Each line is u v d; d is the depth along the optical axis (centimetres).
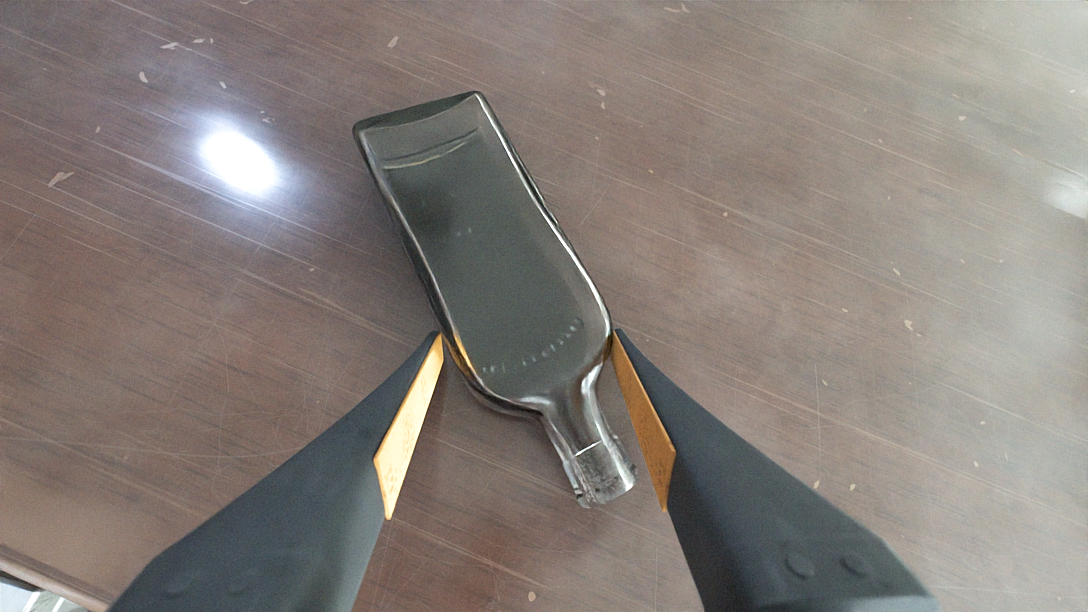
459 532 17.5
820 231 25.8
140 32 24.6
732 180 26.4
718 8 32.4
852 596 7.3
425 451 18.5
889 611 7.4
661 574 17.9
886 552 8.1
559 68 27.9
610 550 18.0
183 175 21.7
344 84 25.2
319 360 19.3
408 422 13.5
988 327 24.8
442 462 18.4
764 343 22.5
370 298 20.6
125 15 24.9
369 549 10.4
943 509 20.5
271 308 19.8
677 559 18.2
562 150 25.5
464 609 16.6
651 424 12.8
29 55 23.1
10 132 21.3
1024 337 24.9
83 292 19.0
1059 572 20.1
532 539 17.8
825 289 24.3
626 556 18.0
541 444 19.2
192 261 20.2
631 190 25.1
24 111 21.9
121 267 19.6
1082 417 23.4
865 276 25.0
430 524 17.5
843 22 33.9
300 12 26.8
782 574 7.6
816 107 29.8
